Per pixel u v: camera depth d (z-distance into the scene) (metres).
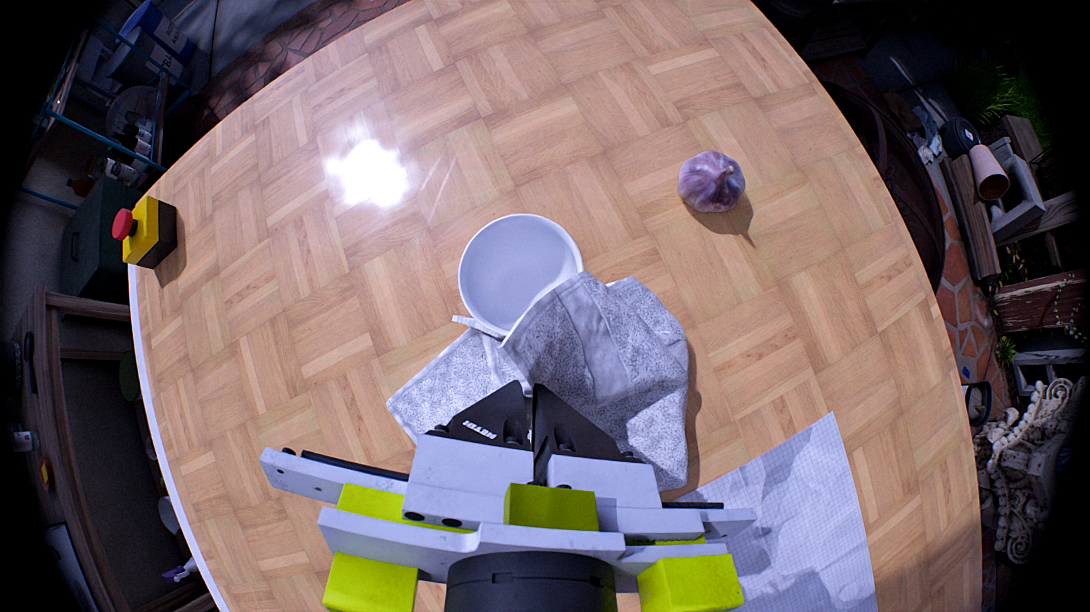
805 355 0.293
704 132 0.323
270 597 0.309
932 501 0.257
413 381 0.317
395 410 0.316
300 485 0.118
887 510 0.265
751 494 0.284
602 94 0.337
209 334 0.350
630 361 0.244
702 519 0.139
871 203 0.300
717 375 0.299
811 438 0.284
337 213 0.348
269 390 0.334
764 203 0.311
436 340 0.323
